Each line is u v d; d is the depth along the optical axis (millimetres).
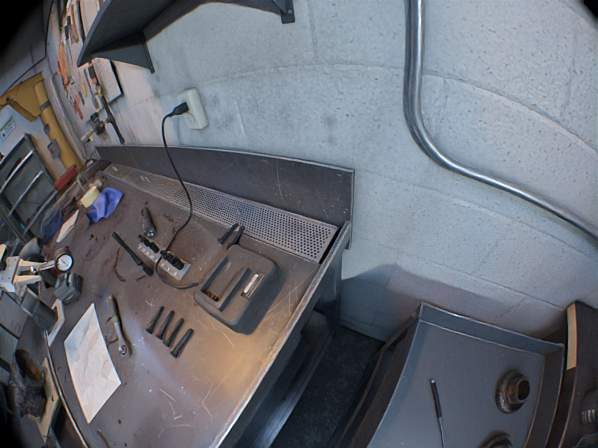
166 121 580
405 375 344
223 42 305
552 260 276
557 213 208
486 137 239
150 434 223
